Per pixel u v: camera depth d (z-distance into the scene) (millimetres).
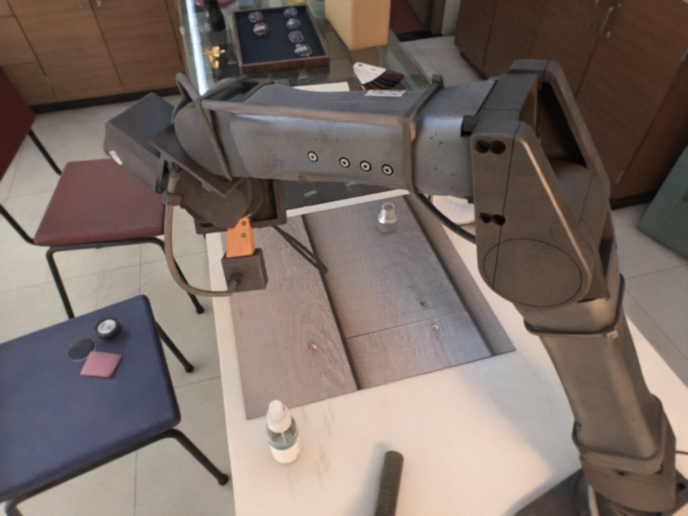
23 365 1150
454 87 284
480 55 2814
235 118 329
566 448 545
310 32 1293
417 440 553
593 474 418
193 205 421
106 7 2406
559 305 283
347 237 773
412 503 508
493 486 519
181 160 391
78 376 1127
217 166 383
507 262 279
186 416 1516
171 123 407
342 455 543
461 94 273
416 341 639
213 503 1344
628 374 333
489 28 2668
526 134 228
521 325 657
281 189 527
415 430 561
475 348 631
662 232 1954
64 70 2562
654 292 1820
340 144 300
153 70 2677
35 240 1448
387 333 648
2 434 1038
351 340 642
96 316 1243
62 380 1121
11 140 1412
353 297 690
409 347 633
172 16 1653
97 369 1129
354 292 697
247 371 613
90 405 1078
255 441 555
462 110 257
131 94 2799
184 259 1970
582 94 2080
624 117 1887
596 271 273
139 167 421
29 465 993
